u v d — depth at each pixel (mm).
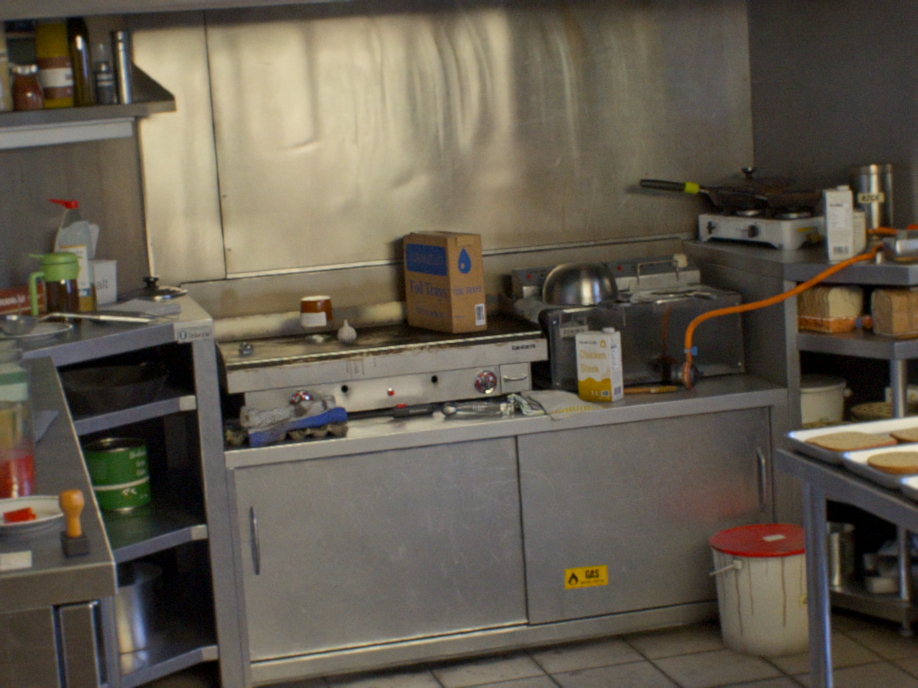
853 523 5387
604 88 5268
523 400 4637
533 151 5240
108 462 4594
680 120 5335
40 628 2163
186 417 5045
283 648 4551
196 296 5043
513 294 5125
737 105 5371
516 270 5103
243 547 4496
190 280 5054
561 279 4889
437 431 4529
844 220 4632
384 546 4581
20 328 4180
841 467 2583
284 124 5061
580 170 5280
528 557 4655
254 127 5042
